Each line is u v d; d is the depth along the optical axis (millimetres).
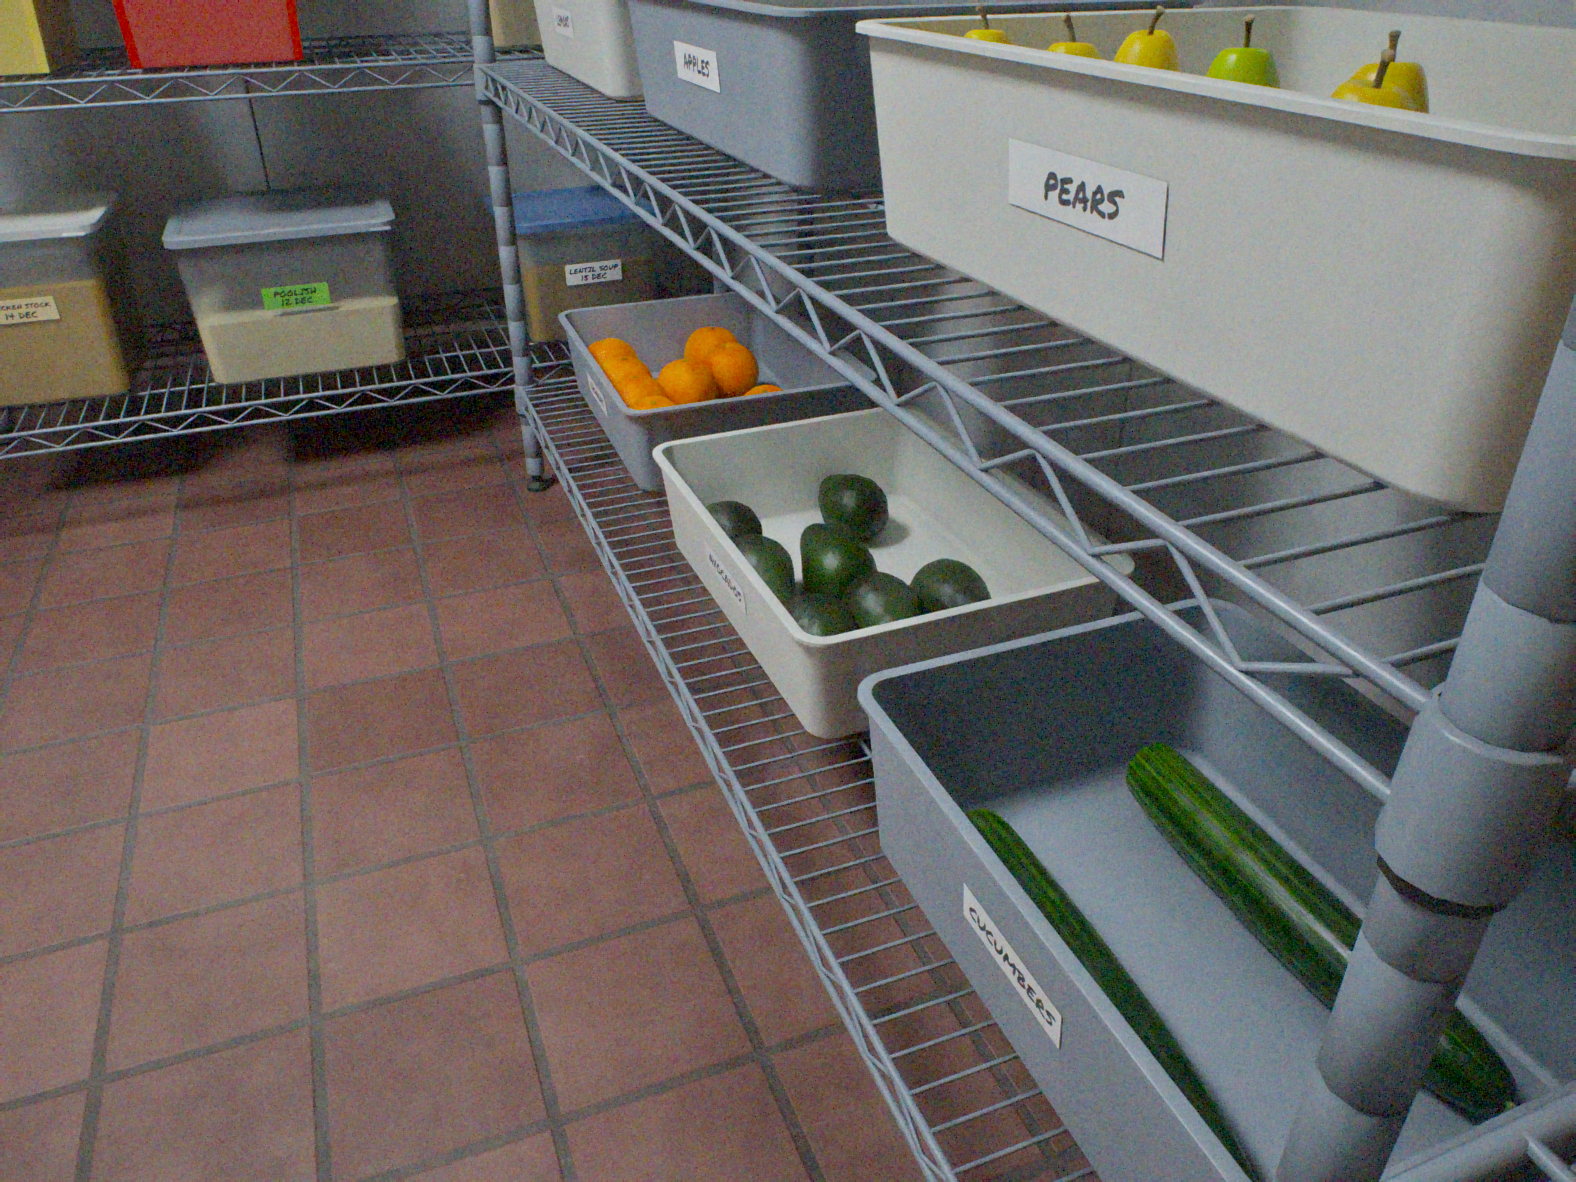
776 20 665
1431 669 815
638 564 1480
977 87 481
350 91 1419
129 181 1772
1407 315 314
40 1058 838
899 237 587
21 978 902
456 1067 832
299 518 1600
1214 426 979
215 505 1638
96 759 1140
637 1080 822
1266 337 367
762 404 1273
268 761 1137
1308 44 656
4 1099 808
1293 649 775
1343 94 358
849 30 661
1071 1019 564
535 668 1276
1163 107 380
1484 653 232
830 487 1168
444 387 2045
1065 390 1177
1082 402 1153
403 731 1178
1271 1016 668
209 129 1779
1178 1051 599
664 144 883
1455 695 242
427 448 1809
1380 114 298
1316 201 332
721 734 1171
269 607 1393
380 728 1183
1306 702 765
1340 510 867
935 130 523
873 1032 666
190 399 1934
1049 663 797
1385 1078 288
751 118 750
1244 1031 659
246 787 1103
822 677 860
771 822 1057
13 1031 858
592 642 1321
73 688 1247
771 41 681
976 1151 773
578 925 950
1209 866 734
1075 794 839
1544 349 292
